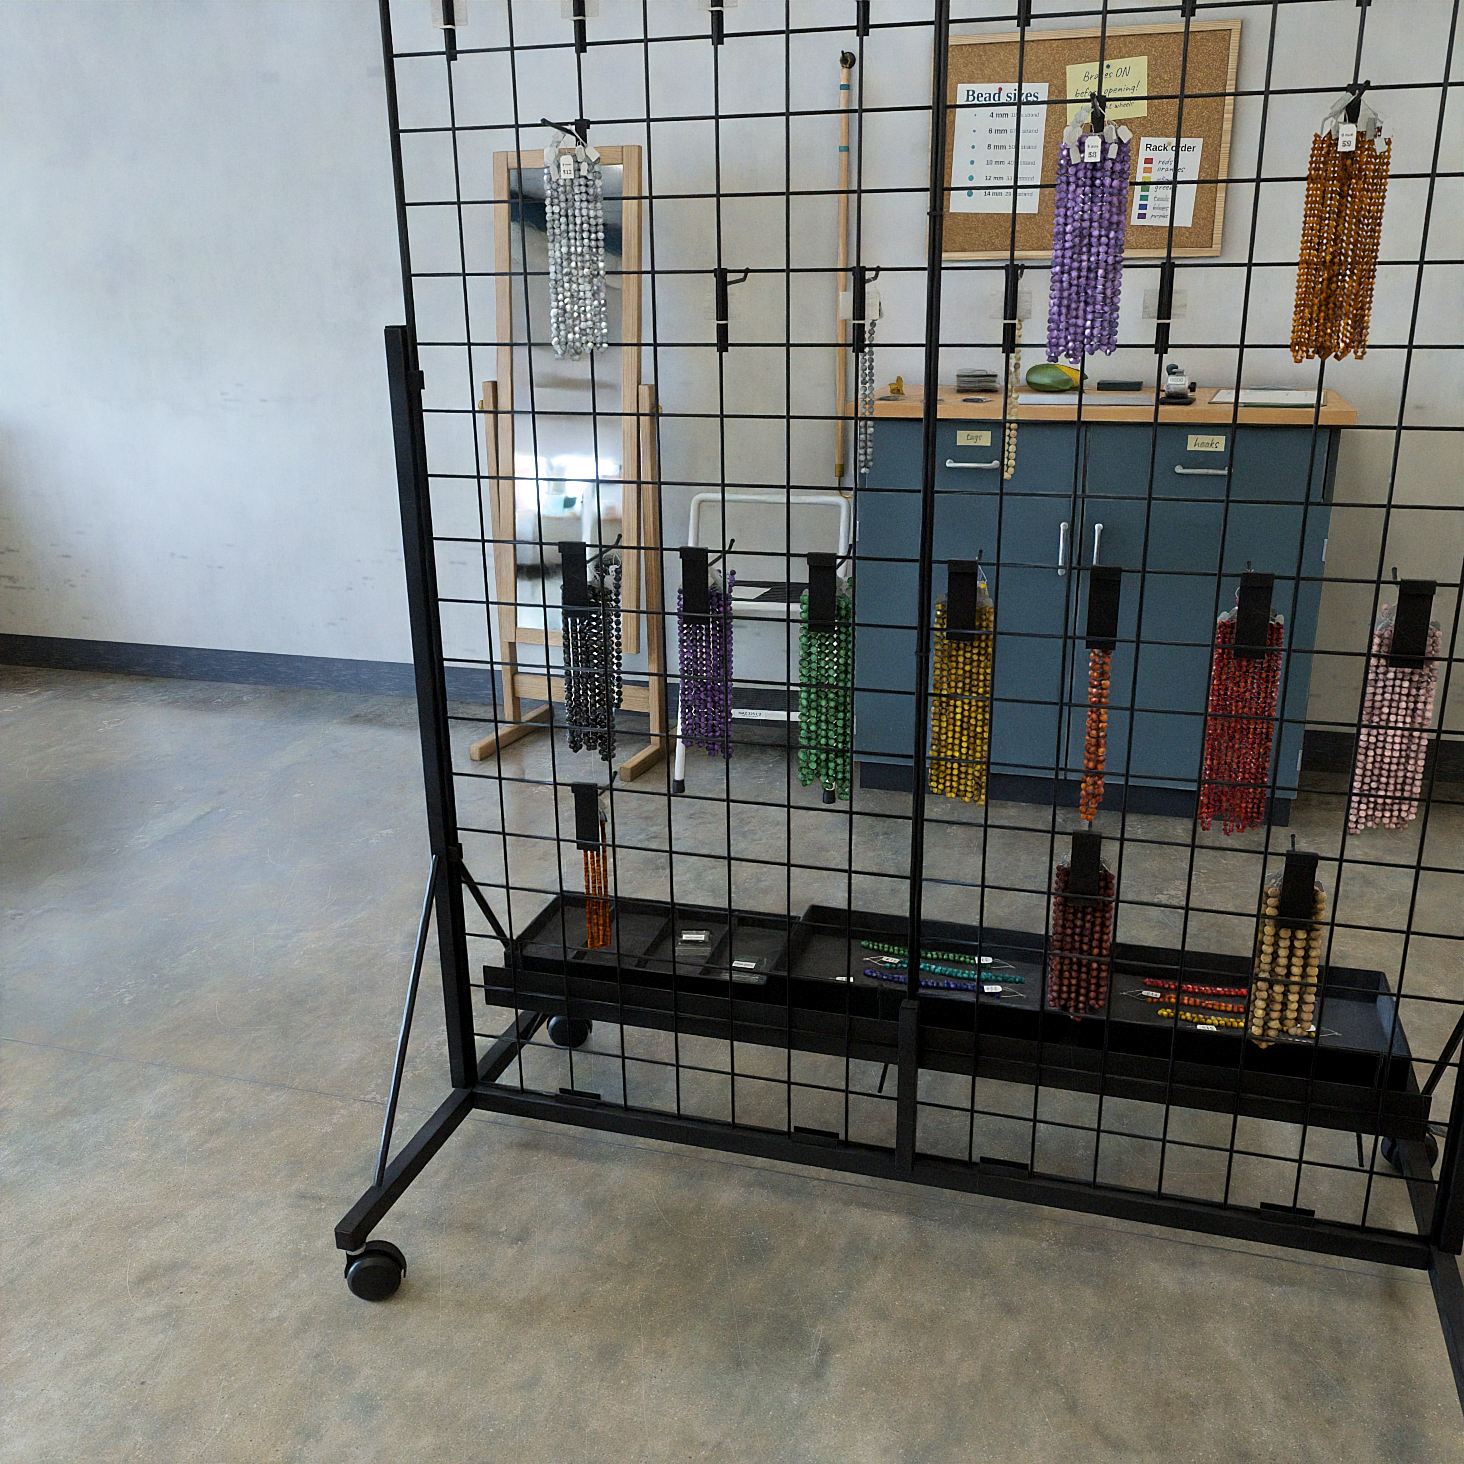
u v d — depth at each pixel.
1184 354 3.180
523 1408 1.529
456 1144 1.990
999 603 3.010
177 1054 2.229
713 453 3.573
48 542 4.267
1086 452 2.881
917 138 3.203
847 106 3.189
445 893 1.835
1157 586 2.904
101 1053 2.235
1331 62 2.925
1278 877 1.559
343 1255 1.770
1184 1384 1.548
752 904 2.720
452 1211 1.849
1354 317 1.305
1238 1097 1.609
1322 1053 1.627
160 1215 1.850
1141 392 3.095
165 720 3.882
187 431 4.004
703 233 3.409
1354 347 1.316
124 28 3.680
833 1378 1.564
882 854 2.940
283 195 3.696
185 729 3.803
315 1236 1.805
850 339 3.385
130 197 3.827
